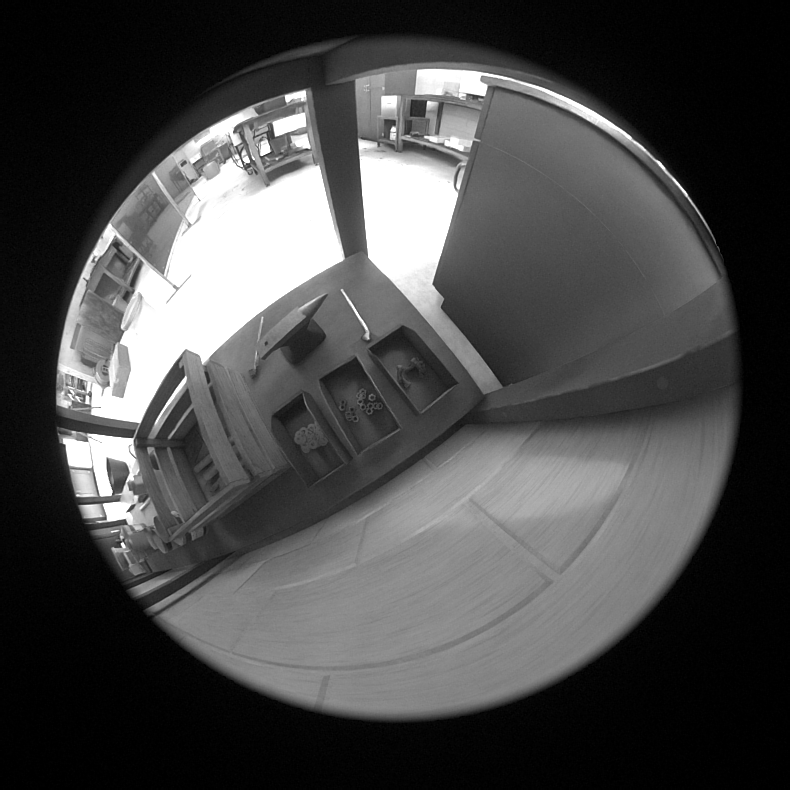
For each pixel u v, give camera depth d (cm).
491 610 6.4
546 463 19.0
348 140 21.0
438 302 78.7
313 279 54.4
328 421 45.3
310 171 115.8
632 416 11.0
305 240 86.6
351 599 13.7
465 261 48.6
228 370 39.9
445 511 25.4
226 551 32.6
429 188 104.5
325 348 49.3
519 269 35.6
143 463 19.5
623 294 16.9
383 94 60.3
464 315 65.9
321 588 17.4
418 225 90.9
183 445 38.6
